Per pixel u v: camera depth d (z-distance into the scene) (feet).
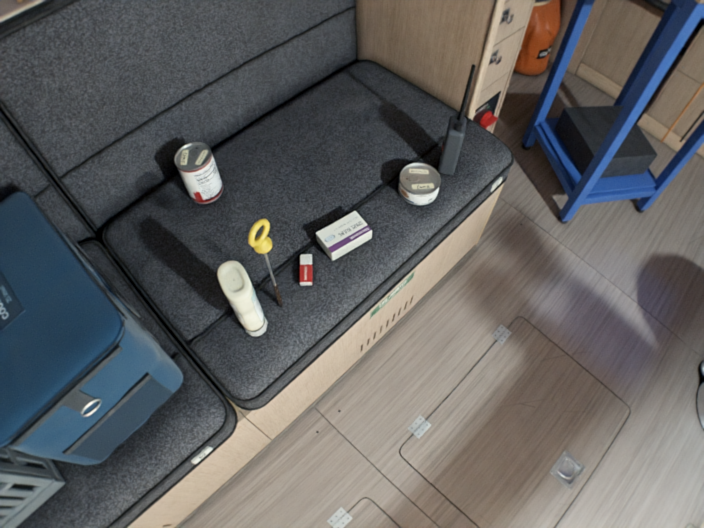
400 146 3.310
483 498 3.448
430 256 3.465
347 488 3.506
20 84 2.075
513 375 3.979
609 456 3.576
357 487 3.511
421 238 2.982
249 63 3.191
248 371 2.497
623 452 3.586
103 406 1.880
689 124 5.112
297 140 3.343
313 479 3.541
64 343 1.664
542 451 3.628
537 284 4.446
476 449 3.656
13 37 1.932
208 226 2.955
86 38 2.187
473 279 4.473
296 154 3.270
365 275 2.808
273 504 3.433
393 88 3.678
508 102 5.824
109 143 2.742
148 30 2.428
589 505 3.375
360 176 3.158
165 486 2.315
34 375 1.595
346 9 3.532
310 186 3.118
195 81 2.930
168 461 2.261
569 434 3.693
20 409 1.526
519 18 3.563
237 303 2.076
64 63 2.179
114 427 2.046
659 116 5.381
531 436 3.697
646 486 3.424
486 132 3.459
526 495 3.446
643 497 3.378
